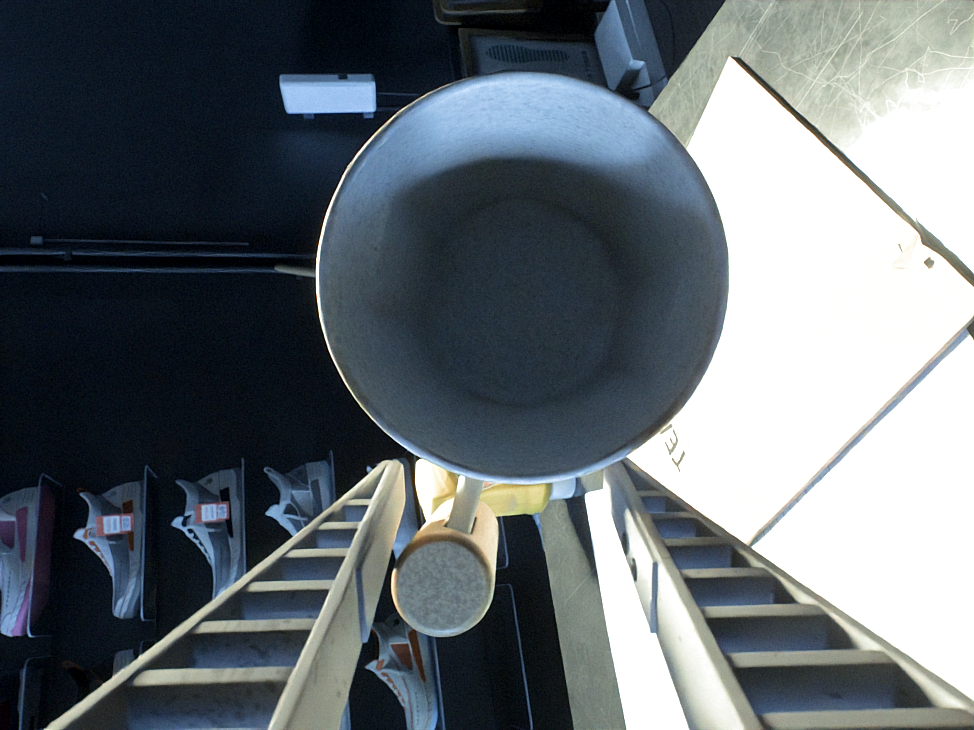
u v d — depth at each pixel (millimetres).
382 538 133
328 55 2247
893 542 302
